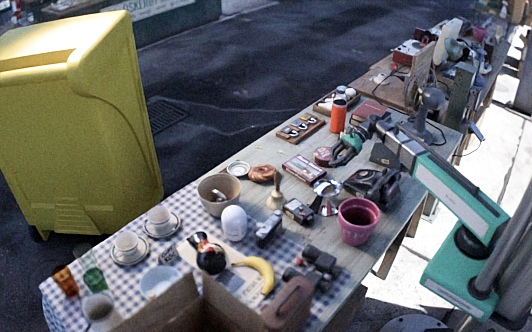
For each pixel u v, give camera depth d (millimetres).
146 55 4712
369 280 2065
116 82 1777
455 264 1090
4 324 1738
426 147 1276
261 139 1829
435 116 3264
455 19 2339
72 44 1478
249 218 1428
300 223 1387
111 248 1286
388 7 6560
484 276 951
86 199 1988
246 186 1569
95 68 1485
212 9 5542
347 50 4716
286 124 1929
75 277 1194
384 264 2027
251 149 1768
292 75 4114
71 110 1634
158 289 1170
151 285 1175
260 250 1307
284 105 3600
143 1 4570
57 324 1138
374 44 4922
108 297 951
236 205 1412
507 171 2781
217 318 987
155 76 4184
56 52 1449
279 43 4893
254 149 1767
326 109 1985
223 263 1198
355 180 1490
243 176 1619
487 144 3088
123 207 1991
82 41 1494
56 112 1637
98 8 4135
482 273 961
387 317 1863
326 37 5091
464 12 6820
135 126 2088
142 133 2219
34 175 1882
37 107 1616
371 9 6370
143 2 4577
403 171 1626
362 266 1239
